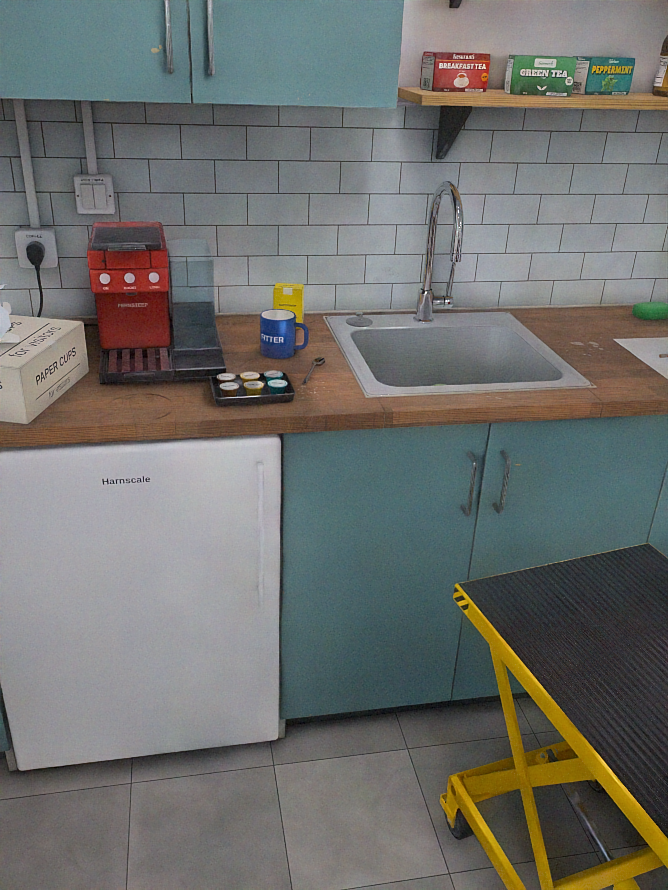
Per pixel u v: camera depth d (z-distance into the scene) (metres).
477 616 1.464
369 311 2.116
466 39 1.864
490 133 1.964
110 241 1.525
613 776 1.149
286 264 2.023
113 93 1.487
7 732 1.814
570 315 2.154
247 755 1.943
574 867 1.717
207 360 1.696
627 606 1.487
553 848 1.754
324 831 1.769
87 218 1.887
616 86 1.876
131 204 1.890
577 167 2.043
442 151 1.929
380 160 1.946
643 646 1.392
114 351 1.710
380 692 1.953
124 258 1.541
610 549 1.872
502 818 1.815
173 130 1.832
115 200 1.879
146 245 1.534
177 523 1.598
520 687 2.034
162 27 1.453
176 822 1.775
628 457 1.757
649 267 2.211
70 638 1.680
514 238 2.101
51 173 1.828
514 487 1.739
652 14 1.914
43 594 1.618
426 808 1.830
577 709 1.257
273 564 1.687
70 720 1.784
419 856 1.724
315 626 1.819
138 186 1.874
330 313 2.096
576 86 1.863
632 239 2.163
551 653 1.366
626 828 1.805
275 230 1.979
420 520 1.734
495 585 1.528
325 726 2.031
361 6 1.495
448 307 2.052
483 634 1.452
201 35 1.470
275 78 1.525
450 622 1.888
